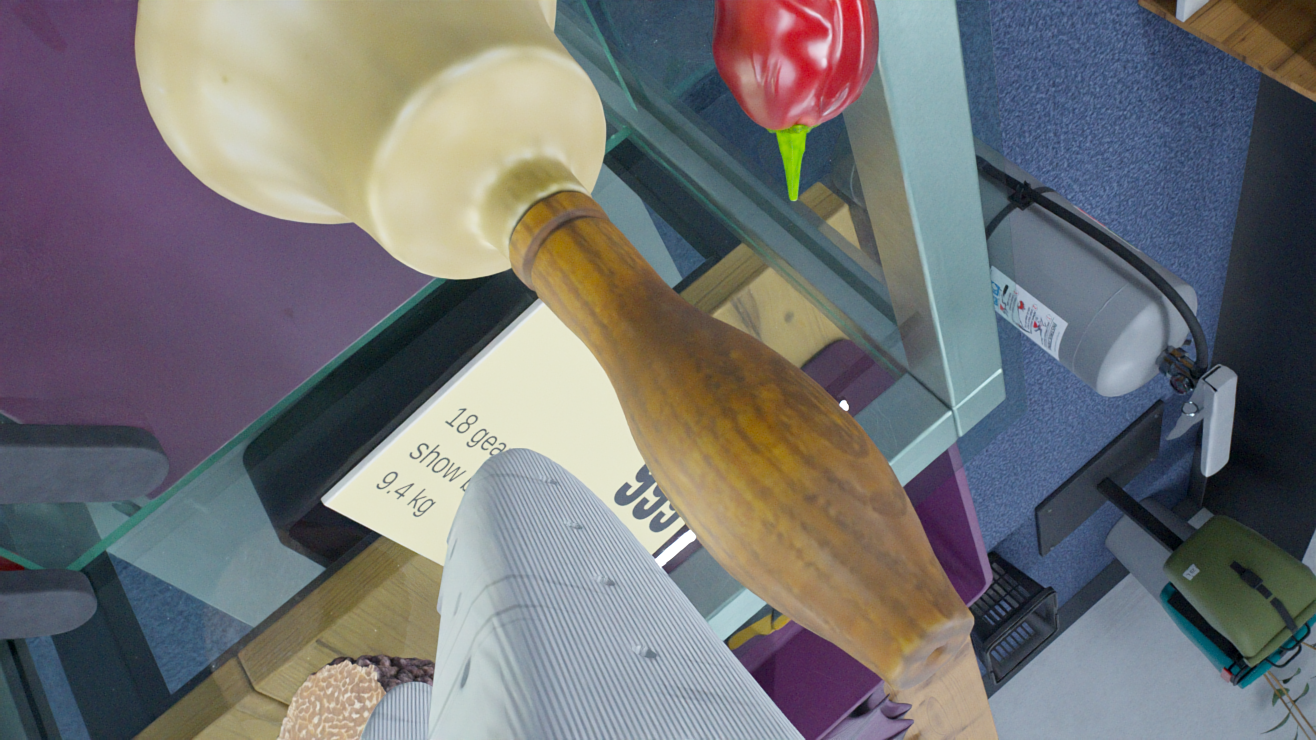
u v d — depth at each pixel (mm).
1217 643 3748
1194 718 4476
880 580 137
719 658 69
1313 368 3484
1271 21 2158
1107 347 1673
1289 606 3487
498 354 303
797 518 140
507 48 185
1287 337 3486
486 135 184
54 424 240
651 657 67
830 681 1047
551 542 80
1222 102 2780
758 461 143
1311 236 3071
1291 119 2830
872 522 139
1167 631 4655
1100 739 4535
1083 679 4658
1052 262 1734
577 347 320
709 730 59
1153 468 4354
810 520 139
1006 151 2343
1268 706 4424
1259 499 4377
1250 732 4399
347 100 187
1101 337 1678
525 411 324
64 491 242
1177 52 2502
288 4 192
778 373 153
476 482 92
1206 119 2787
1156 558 4387
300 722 344
